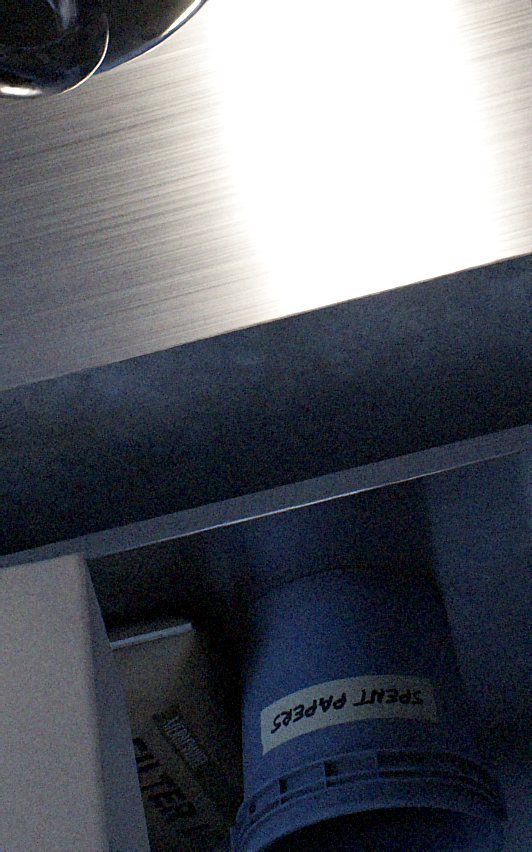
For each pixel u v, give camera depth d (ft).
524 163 1.219
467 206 1.245
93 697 0.278
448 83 1.149
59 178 1.165
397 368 6.084
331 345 5.932
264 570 5.604
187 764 5.708
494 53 1.135
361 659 5.415
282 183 1.200
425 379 6.157
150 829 5.999
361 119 1.163
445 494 5.413
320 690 5.353
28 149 1.141
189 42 1.090
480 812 5.195
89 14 0.880
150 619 5.619
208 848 6.878
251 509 5.383
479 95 1.162
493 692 6.500
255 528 5.407
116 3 0.982
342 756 5.153
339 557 5.609
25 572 0.324
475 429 6.439
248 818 5.260
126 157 1.159
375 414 6.276
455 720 5.424
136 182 1.179
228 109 1.139
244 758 5.498
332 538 5.515
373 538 5.550
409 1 1.090
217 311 1.295
